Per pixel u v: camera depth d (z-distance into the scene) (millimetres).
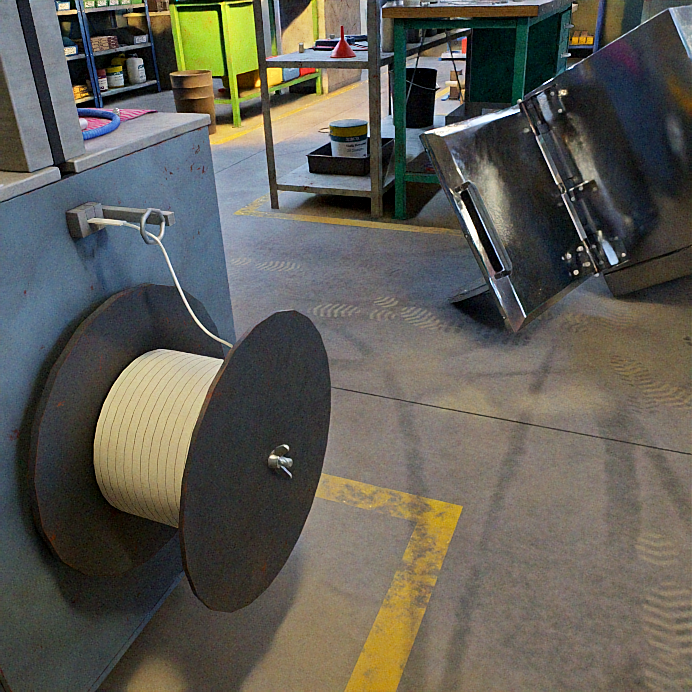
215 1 4577
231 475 750
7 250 687
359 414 1680
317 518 1364
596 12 7730
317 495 1424
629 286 2152
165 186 914
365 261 2564
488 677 1040
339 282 2400
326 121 5043
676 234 1987
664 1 7424
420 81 3992
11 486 739
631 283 2144
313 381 932
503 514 1353
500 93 3743
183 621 1154
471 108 3437
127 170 838
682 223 1963
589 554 1250
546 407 1674
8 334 705
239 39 4864
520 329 1840
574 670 1043
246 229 2944
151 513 815
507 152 1948
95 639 919
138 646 1113
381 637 1112
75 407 768
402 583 1210
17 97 680
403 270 2473
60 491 765
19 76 678
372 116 2799
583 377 1789
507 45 3612
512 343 1965
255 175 3742
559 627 1114
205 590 733
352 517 1363
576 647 1079
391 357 1921
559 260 1991
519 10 2398
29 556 780
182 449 759
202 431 678
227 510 753
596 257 2185
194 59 4886
